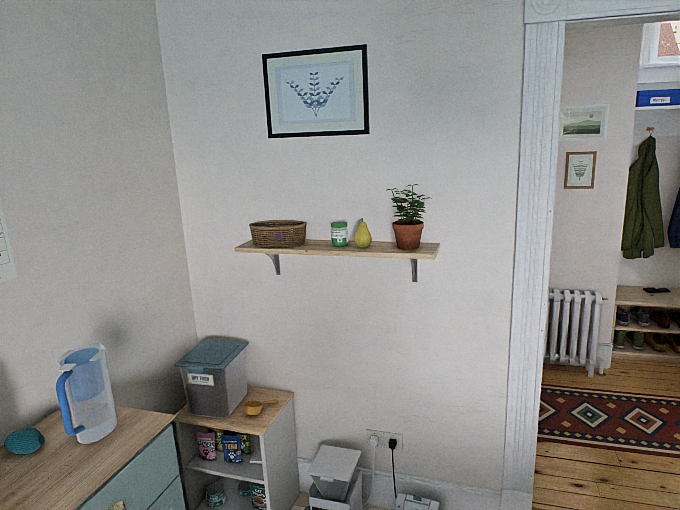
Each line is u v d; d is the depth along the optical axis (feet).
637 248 11.724
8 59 4.550
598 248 10.697
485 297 6.186
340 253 5.983
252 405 6.893
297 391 7.426
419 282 6.396
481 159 5.771
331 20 5.868
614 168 10.198
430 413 6.847
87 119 5.482
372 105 5.986
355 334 6.876
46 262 5.042
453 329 6.424
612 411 9.572
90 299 5.624
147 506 4.586
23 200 4.763
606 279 10.812
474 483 6.929
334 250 6.024
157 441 4.701
